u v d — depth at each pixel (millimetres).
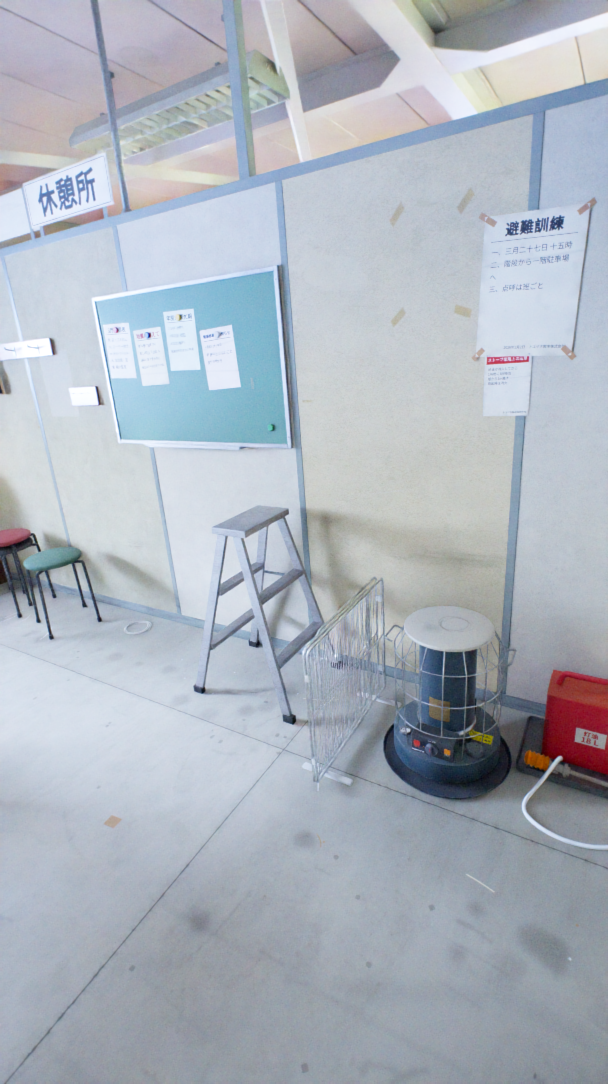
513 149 1570
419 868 1553
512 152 1573
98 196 2411
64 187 2495
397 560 2234
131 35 2646
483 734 1756
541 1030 1165
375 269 1888
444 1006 1223
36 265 2747
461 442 1936
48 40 2629
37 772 2039
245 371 2295
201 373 2419
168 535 2913
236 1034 1201
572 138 1492
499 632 2106
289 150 4367
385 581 2298
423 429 1992
